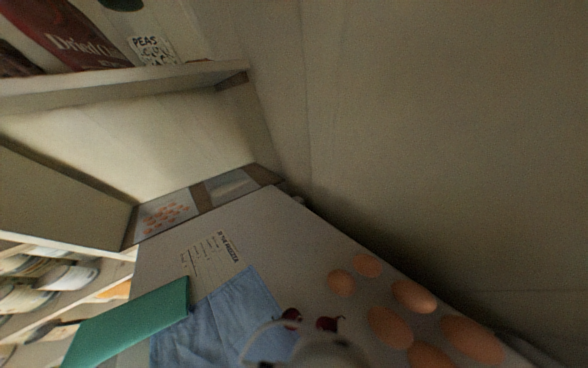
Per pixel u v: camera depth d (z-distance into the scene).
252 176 0.648
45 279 0.409
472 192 0.167
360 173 0.278
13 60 0.235
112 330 0.219
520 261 0.175
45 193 0.353
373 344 0.180
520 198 0.141
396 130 0.185
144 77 0.234
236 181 0.631
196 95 0.495
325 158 0.330
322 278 0.249
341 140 0.262
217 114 0.564
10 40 0.289
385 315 0.171
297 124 0.327
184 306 0.236
